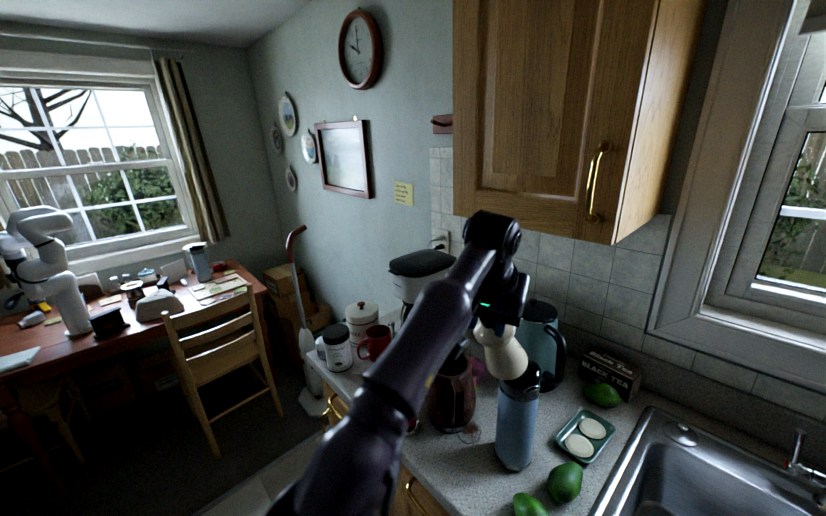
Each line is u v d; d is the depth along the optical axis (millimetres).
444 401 763
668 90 597
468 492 670
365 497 205
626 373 858
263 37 2113
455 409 720
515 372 551
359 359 1082
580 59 551
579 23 537
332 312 2516
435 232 1388
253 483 1626
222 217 2463
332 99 1712
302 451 1779
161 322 1688
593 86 543
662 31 503
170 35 2006
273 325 2555
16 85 1790
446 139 1216
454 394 712
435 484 688
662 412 826
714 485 701
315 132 1892
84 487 1647
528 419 648
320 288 2566
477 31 669
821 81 629
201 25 1861
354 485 203
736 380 760
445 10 1072
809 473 616
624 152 536
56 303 1556
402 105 1339
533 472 702
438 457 744
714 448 731
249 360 1858
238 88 2397
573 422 802
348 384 976
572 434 772
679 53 589
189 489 1613
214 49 2249
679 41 572
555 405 867
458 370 845
